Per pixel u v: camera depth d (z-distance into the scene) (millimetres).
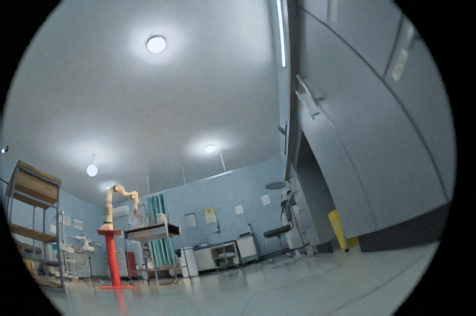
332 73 548
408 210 331
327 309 296
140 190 5850
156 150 4316
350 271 522
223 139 4564
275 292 657
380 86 345
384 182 434
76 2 1273
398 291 192
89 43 1858
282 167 5766
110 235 2204
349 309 244
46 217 3712
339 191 794
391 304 167
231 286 1180
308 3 462
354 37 355
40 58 1612
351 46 395
